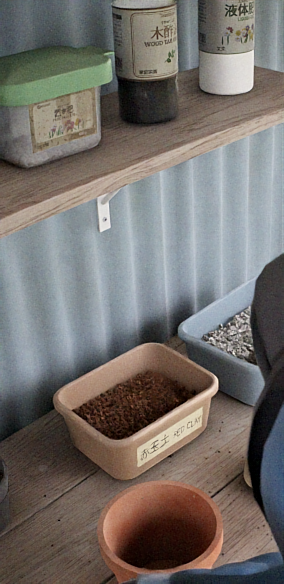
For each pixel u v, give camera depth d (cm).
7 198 65.7
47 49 72.4
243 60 87.7
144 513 79.9
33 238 93.7
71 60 69.8
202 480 93.8
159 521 80.8
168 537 81.6
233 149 117.0
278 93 90.6
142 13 73.5
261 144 121.6
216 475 94.5
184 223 113.9
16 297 94.5
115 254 105.9
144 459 92.4
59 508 89.9
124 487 92.9
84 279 102.7
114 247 105.2
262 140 121.2
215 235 120.5
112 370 100.5
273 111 84.8
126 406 97.6
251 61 89.0
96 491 92.3
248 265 133.3
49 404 108.3
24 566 82.6
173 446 96.0
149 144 76.2
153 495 79.4
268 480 19.3
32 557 83.6
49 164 72.1
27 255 94.8
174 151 75.0
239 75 88.4
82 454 97.8
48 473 94.8
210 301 127.1
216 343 109.2
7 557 83.6
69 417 91.4
